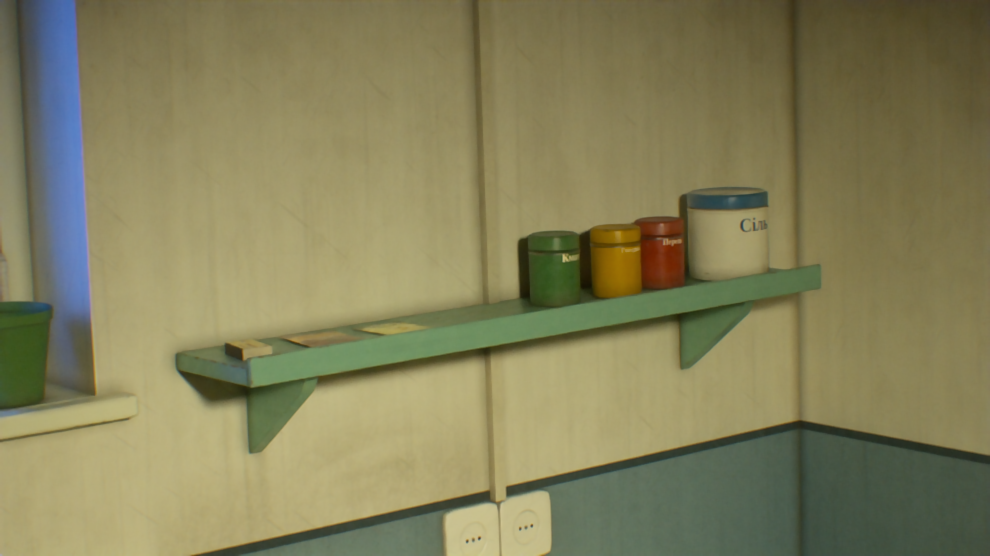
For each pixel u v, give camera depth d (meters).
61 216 2.509
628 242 2.818
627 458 3.003
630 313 2.769
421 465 2.788
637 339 2.995
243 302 2.605
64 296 2.525
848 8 3.044
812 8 3.095
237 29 2.568
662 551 3.059
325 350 2.490
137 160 2.502
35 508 2.458
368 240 2.709
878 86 3.019
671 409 3.046
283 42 2.608
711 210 2.924
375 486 2.747
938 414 3.002
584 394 2.945
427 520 2.801
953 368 2.973
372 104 2.695
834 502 3.169
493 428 2.839
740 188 3.001
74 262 2.497
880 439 3.087
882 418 3.081
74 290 2.505
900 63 2.984
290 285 2.644
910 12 2.960
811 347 3.171
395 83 2.713
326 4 2.641
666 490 3.053
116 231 2.493
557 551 2.940
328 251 2.674
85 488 2.496
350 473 2.722
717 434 3.104
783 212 3.148
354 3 2.666
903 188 3.006
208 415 2.589
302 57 2.627
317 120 2.648
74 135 2.465
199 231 2.560
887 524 3.095
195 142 2.546
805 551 3.224
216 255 2.577
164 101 2.516
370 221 2.708
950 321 2.968
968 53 2.893
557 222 2.891
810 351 3.173
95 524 2.507
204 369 2.506
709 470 3.101
